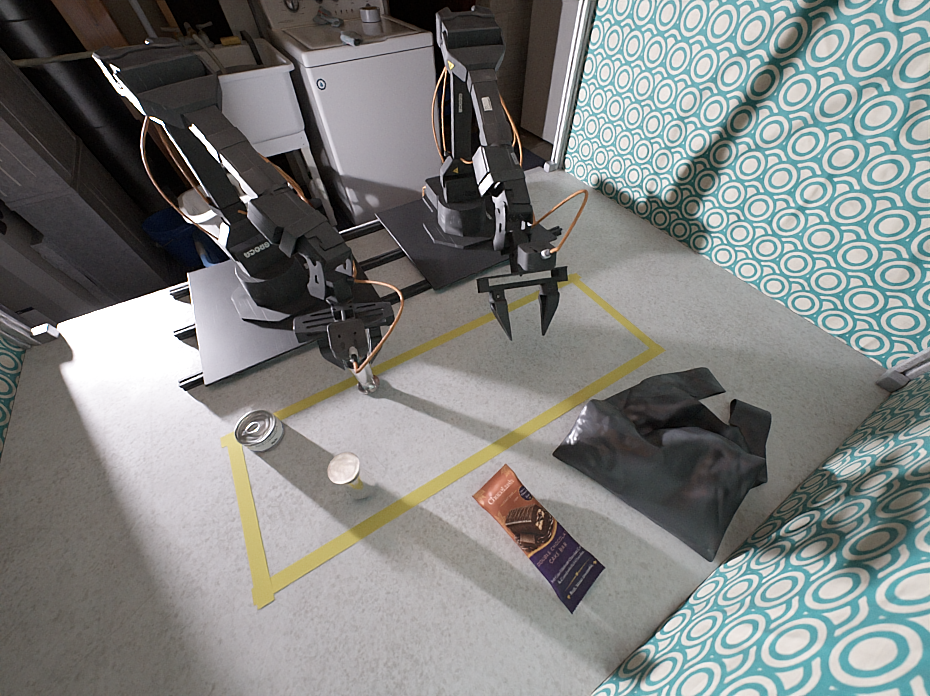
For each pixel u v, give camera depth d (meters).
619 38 0.849
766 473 0.559
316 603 0.463
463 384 0.669
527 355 0.710
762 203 0.742
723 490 0.473
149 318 0.783
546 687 0.412
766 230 0.757
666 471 0.495
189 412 0.638
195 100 0.424
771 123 0.674
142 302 0.818
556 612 0.455
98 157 2.073
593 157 1.064
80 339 0.747
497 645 0.435
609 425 0.540
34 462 0.583
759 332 0.742
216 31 2.195
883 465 0.418
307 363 0.703
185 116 0.420
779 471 0.563
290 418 0.629
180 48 0.439
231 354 0.686
